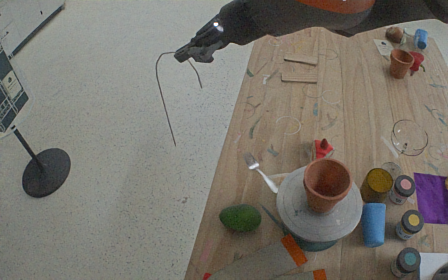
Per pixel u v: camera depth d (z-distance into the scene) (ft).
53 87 8.098
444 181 2.686
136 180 5.949
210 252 2.453
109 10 10.999
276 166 2.954
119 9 10.937
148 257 4.945
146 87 7.702
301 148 3.072
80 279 4.662
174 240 5.137
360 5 1.215
